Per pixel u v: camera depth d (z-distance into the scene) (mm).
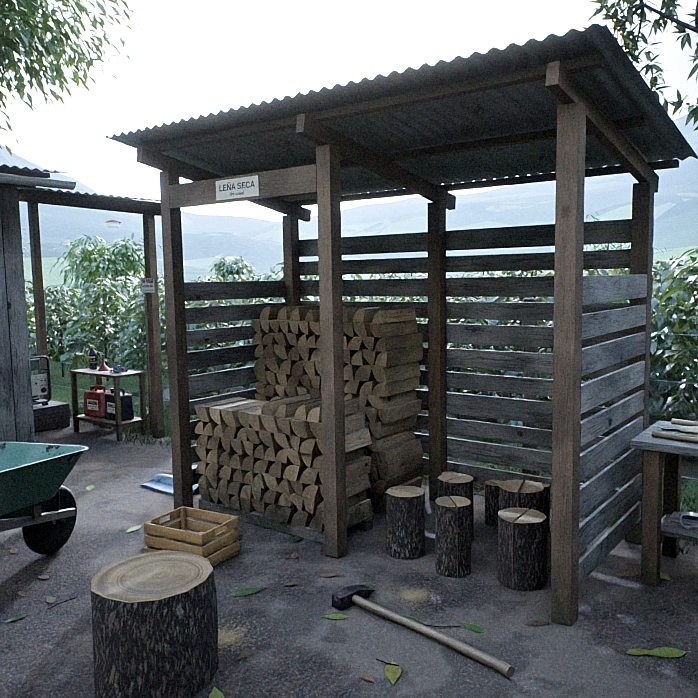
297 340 4620
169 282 4324
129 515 4464
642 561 3349
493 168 4193
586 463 3031
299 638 2903
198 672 2528
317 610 3143
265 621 3052
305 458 3932
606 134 3091
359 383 4338
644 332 3704
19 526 3403
